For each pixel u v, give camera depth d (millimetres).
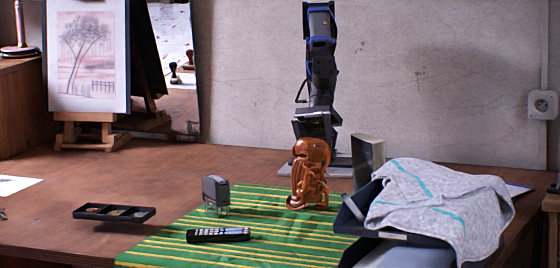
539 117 3243
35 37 3932
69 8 3701
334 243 2788
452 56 3349
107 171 3467
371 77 3466
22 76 3767
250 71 3627
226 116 3698
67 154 3671
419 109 3426
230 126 3700
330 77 2991
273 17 3554
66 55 3716
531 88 3276
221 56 3657
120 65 3676
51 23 3720
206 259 2719
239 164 3482
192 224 2965
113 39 3674
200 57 3689
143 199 3188
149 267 2715
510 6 3248
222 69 3666
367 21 3432
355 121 3519
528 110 3252
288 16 3532
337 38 3483
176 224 2970
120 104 3686
